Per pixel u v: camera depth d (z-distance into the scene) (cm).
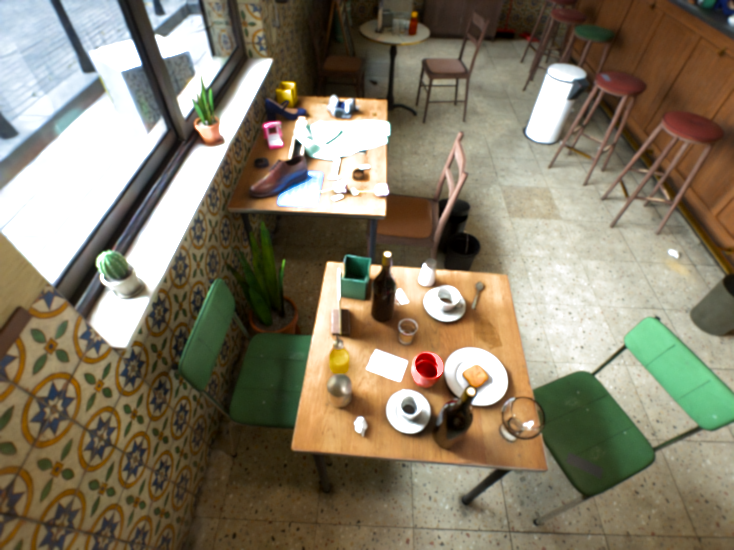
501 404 111.9
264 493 160.6
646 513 159.5
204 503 157.4
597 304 231.3
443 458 101.7
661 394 194.7
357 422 105.2
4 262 68.7
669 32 304.2
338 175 182.3
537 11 523.7
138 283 111.6
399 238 198.2
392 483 164.7
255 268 176.1
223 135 167.2
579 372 152.7
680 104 291.0
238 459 169.0
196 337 115.9
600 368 149.7
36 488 77.5
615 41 376.0
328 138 200.9
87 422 91.9
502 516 157.7
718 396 110.8
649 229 277.8
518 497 162.5
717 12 273.7
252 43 221.2
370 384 114.7
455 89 380.4
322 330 126.4
